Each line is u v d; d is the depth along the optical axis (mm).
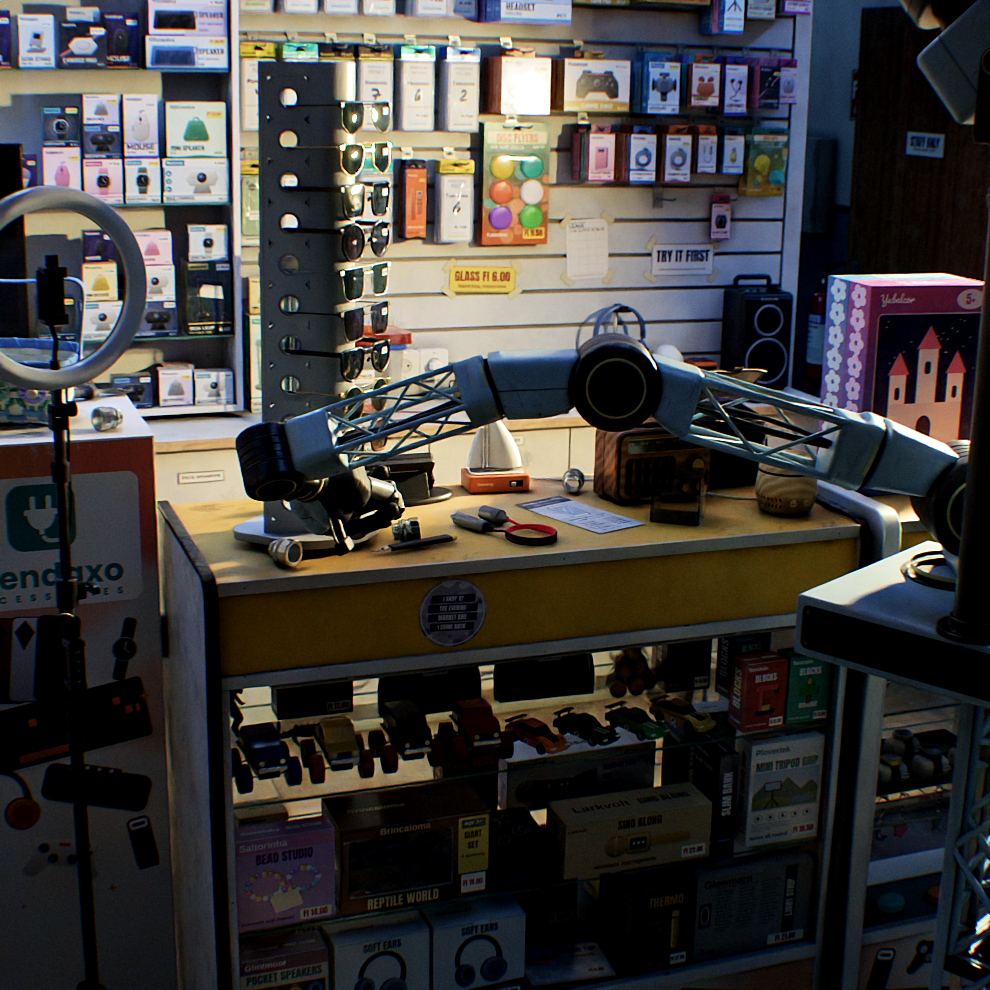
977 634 1874
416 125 4225
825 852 2715
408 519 2414
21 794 2539
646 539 2461
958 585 1884
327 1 4052
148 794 2619
